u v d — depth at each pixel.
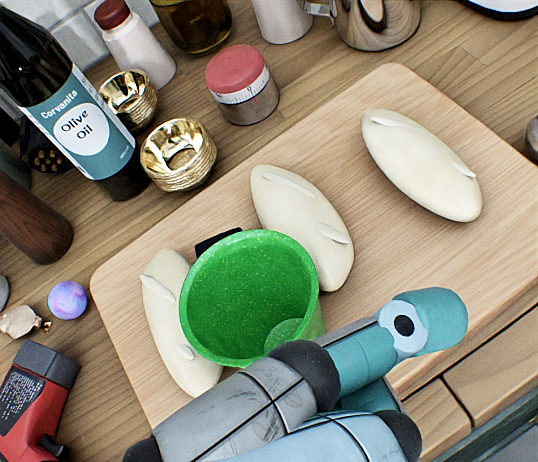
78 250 0.549
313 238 0.396
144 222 0.539
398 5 0.506
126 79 0.599
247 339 0.383
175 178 0.497
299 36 0.600
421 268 0.401
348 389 0.175
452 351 0.379
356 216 0.440
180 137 0.536
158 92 0.634
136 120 0.574
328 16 0.560
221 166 0.543
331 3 0.529
